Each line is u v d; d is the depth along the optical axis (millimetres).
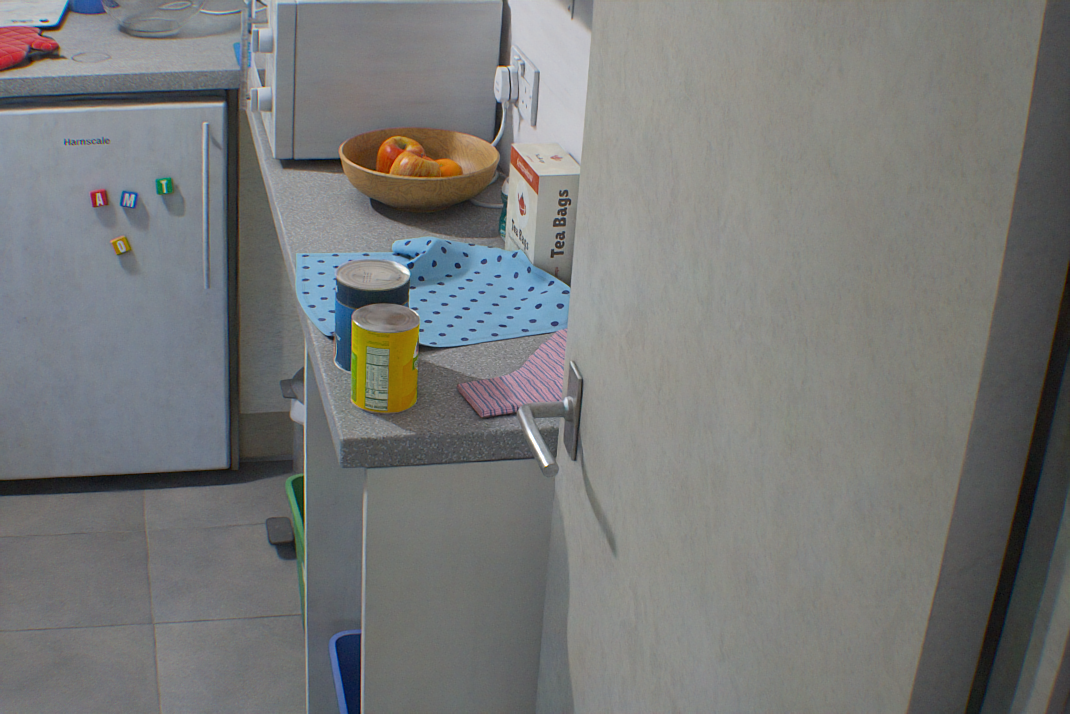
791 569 1091
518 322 2079
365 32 2488
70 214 3087
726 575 1224
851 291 980
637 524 1463
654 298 1390
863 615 972
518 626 1944
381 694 1940
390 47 2508
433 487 1830
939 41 847
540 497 1870
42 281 3131
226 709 2755
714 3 1207
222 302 3248
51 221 3083
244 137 3151
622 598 1519
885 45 915
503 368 1959
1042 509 846
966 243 829
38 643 2871
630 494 1483
